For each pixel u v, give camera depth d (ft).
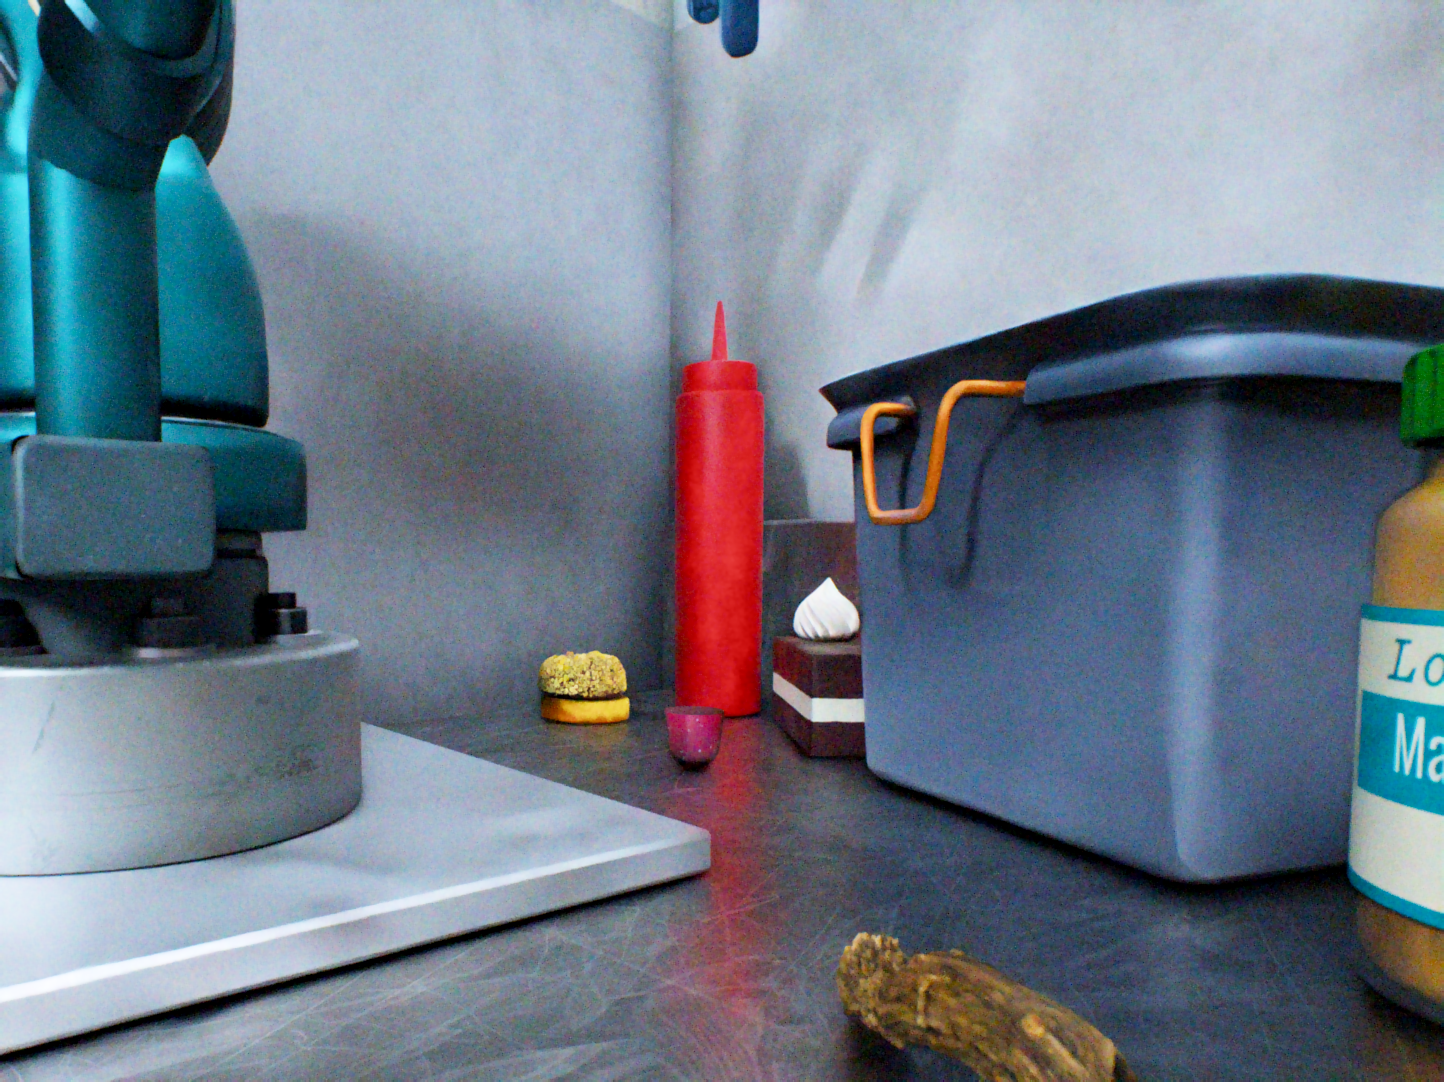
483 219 2.111
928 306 2.008
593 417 2.353
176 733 0.891
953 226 1.963
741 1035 0.679
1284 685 0.958
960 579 1.225
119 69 0.628
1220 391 0.898
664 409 2.517
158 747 0.884
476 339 2.113
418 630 2.050
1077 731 1.073
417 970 0.787
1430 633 0.678
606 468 2.389
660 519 2.526
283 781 0.966
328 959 0.768
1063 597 1.077
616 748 1.694
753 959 0.807
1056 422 1.052
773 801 1.329
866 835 1.167
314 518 1.880
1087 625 1.049
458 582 2.112
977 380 1.139
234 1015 0.710
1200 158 1.648
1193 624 0.932
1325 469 0.931
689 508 2.006
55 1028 0.656
